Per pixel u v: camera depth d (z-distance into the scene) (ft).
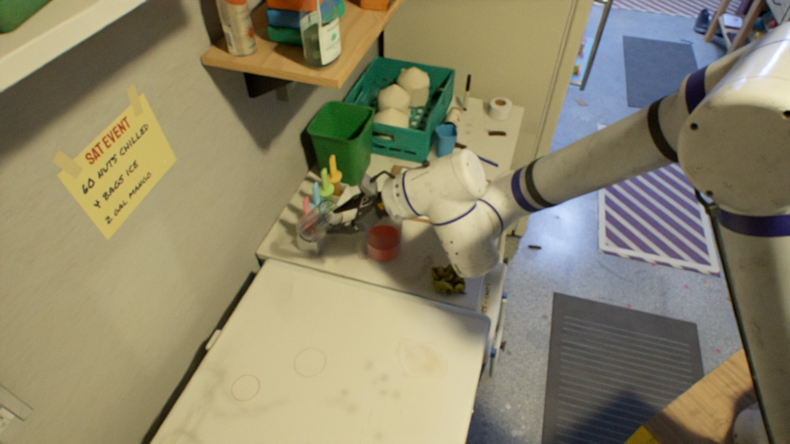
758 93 1.470
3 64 1.083
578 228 8.014
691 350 6.493
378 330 3.496
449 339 3.452
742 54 1.987
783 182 1.536
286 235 4.414
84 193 2.413
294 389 3.189
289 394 3.166
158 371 3.333
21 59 1.119
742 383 3.461
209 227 3.538
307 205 3.988
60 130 2.212
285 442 2.960
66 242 2.380
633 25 13.149
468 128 5.552
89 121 2.351
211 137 3.319
